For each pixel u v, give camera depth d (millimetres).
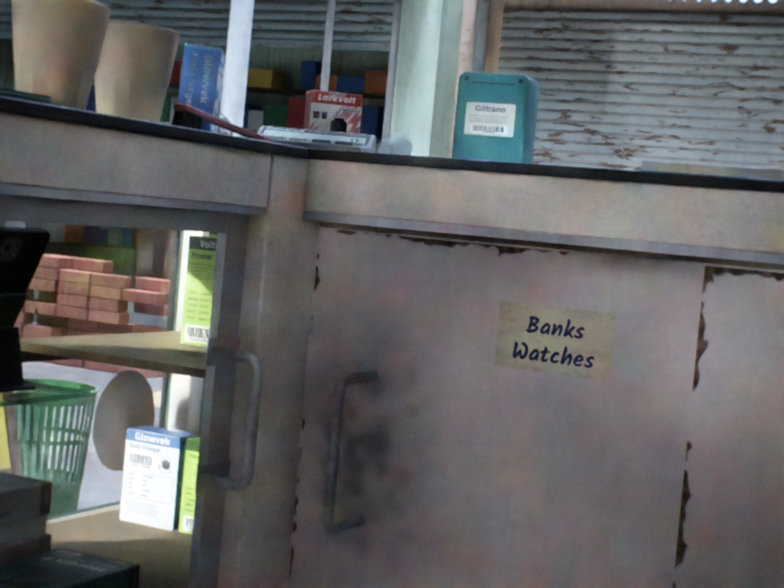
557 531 1329
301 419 1447
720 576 1243
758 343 1228
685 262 1277
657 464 1288
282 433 1416
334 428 1346
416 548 1391
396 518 1400
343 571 1425
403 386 1396
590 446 1315
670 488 1284
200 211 1286
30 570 1315
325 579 1434
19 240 1403
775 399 1222
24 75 1258
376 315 1408
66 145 1086
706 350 1247
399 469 1398
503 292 1351
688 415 1254
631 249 1266
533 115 1711
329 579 1432
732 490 1238
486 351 1358
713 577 1245
